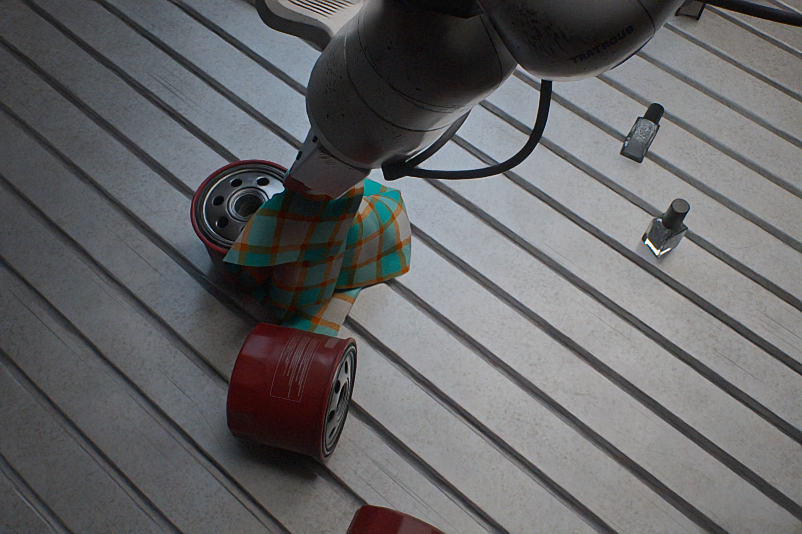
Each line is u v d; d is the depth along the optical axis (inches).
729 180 30.93
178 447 25.82
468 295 28.51
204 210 26.42
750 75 33.58
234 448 25.80
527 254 29.33
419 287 28.67
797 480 25.24
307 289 26.33
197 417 26.31
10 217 30.19
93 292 28.61
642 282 28.74
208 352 27.45
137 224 30.57
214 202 27.42
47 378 27.00
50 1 35.85
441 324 28.46
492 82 12.89
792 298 28.52
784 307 28.24
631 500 24.95
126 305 28.35
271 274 26.54
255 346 23.58
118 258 29.29
